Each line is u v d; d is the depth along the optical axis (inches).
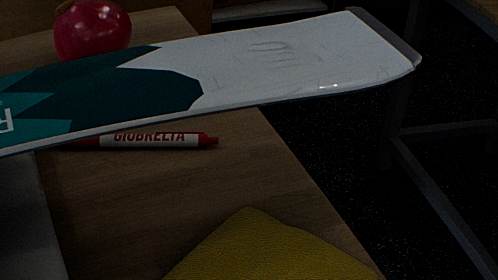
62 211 17.50
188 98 13.94
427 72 83.24
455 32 93.89
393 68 15.36
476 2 43.41
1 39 35.76
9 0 33.49
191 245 16.94
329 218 17.99
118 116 13.30
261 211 17.13
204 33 44.46
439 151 70.76
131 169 18.85
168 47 15.54
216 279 15.34
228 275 15.52
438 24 95.19
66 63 14.74
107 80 14.26
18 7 33.89
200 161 19.28
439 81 81.89
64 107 13.40
